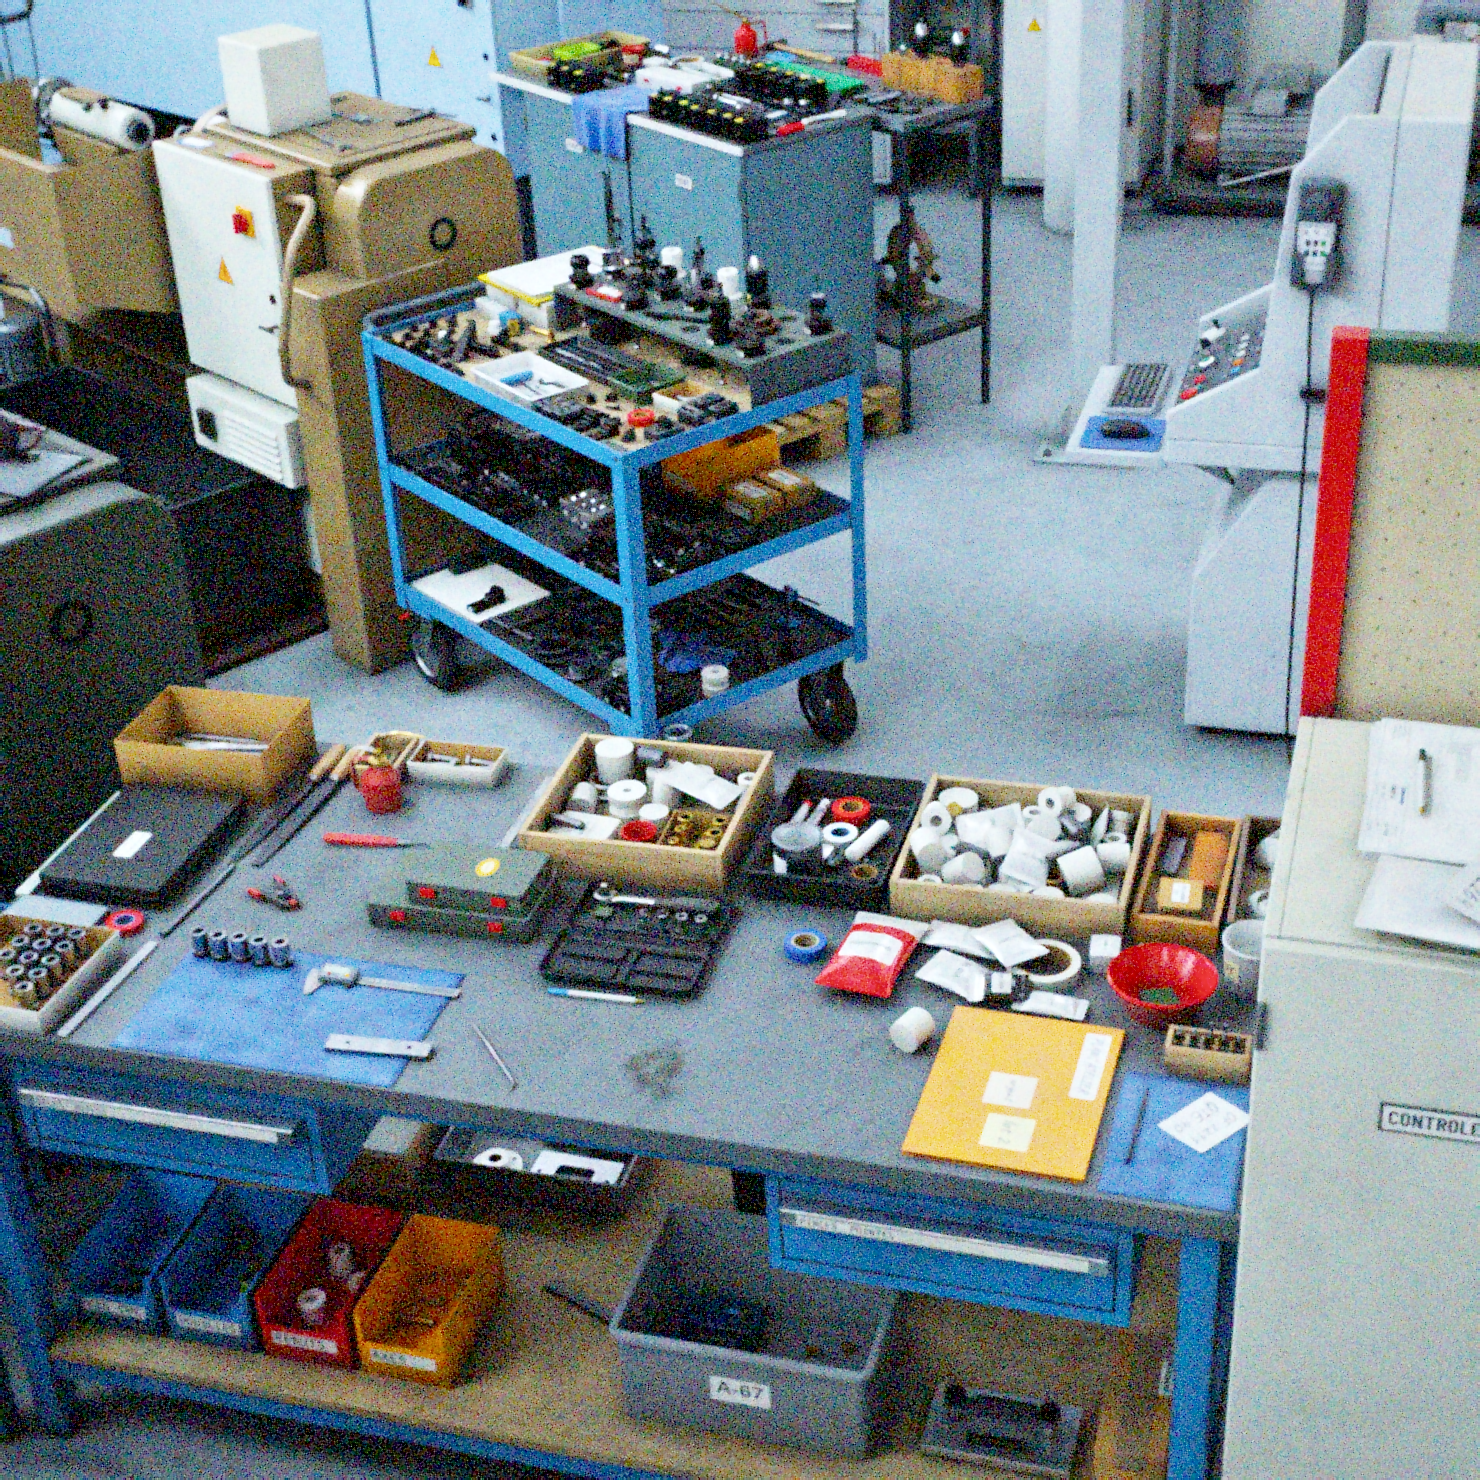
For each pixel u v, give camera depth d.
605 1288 3.811
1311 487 5.250
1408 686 2.820
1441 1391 2.662
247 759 3.840
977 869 3.502
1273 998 2.466
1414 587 2.756
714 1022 3.314
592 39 7.704
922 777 5.542
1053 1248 3.040
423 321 5.672
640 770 3.881
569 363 5.327
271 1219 3.901
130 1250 3.935
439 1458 3.782
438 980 3.431
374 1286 3.675
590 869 3.623
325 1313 3.787
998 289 8.459
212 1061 3.291
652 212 7.091
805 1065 3.220
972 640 6.129
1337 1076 2.492
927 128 6.932
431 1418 3.586
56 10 9.207
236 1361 3.710
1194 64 9.536
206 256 5.960
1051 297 8.360
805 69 7.322
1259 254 8.648
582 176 7.318
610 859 3.603
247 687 6.091
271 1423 3.865
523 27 7.669
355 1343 3.673
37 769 4.056
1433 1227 2.554
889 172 9.403
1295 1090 2.516
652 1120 3.133
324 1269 3.876
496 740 5.790
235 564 6.165
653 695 5.173
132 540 4.049
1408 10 9.213
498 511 5.411
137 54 8.958
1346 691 2.846
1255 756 5.554
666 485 5.531
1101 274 6.851
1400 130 4.775
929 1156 3.042
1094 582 6.388
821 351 5.135
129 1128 3.451
